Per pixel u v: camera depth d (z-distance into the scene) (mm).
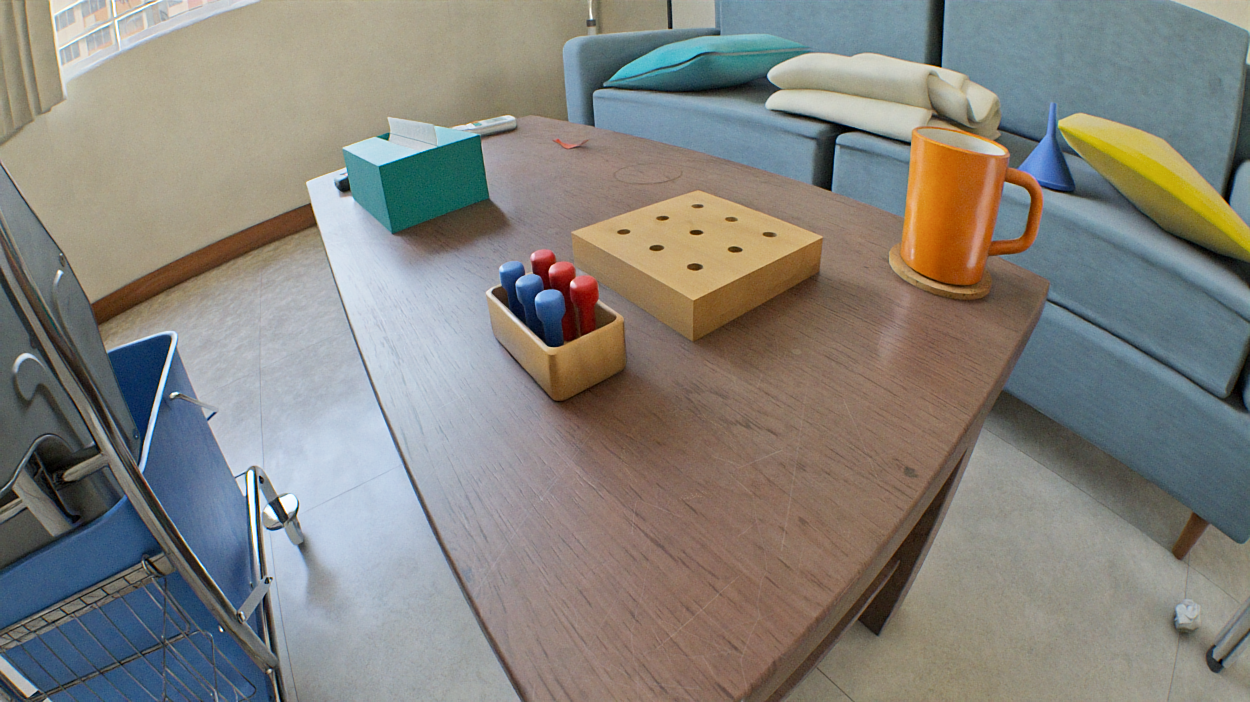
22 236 208
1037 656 467
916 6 1061
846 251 405
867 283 359
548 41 2542
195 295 1692
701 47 1125
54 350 193
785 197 519
